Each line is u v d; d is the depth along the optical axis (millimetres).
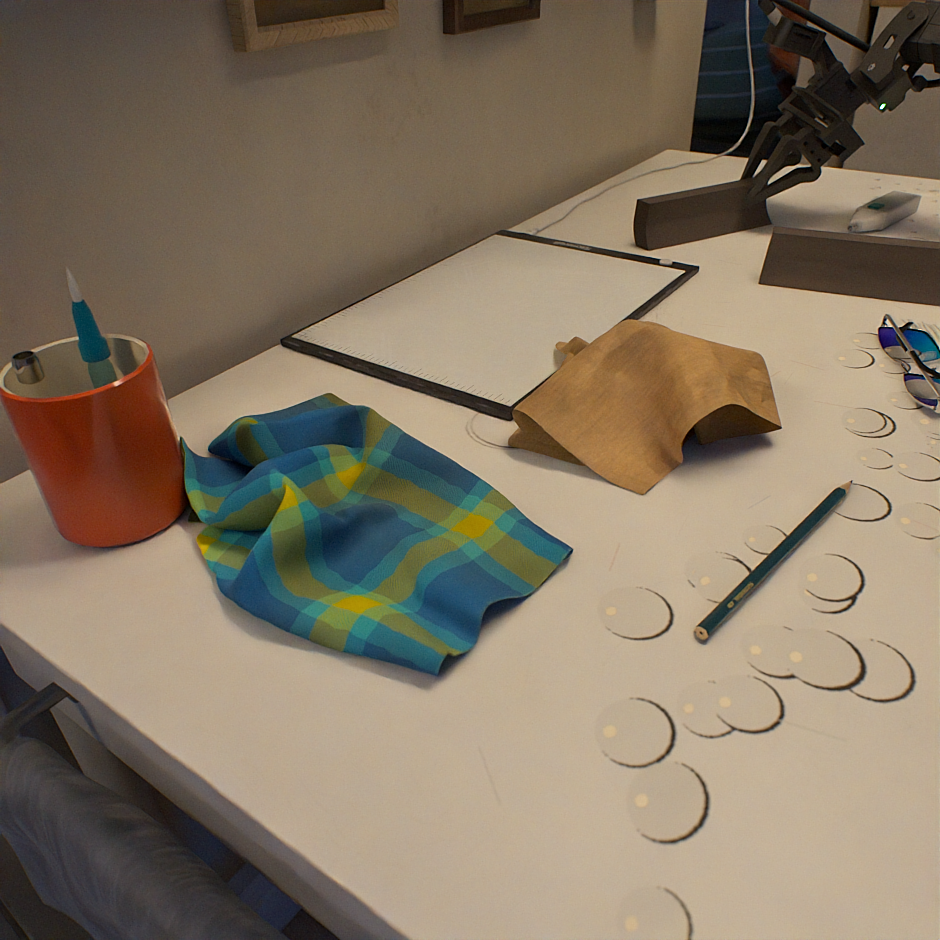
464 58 781
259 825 310
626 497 475
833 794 310
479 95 818
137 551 449
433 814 309
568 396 506
